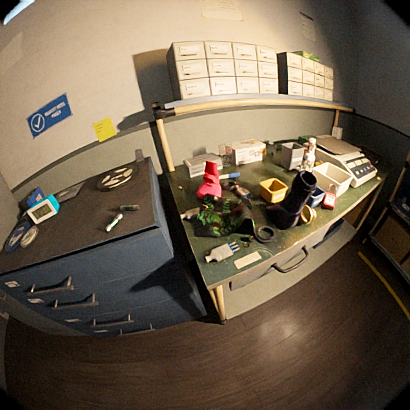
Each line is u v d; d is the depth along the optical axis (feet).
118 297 1.430
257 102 1.695
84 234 1.054
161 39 1.332
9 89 0.664
